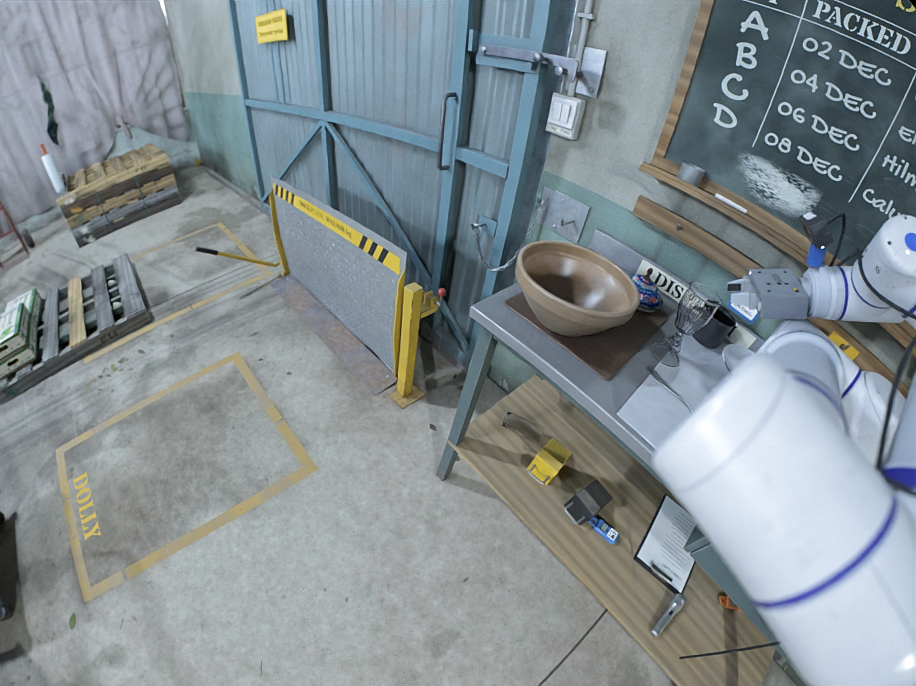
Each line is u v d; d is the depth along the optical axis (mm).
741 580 180
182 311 2257
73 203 2750
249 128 2502
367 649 1104
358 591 1235
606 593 922
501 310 825
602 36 638
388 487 1494
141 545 1320
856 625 93
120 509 1415
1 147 2689
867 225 354
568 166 968
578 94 801
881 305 271
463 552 1314
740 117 488
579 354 729
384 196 1743
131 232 3145
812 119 358
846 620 99
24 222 3451
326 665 1070
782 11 277
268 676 1040
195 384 1859
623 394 664
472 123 1109
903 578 79
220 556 1310
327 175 1977
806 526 132
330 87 1603
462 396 1096
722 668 704
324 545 1346
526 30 753
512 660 1051
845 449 129
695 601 857
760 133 470
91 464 1551
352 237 1515
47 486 1464
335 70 1491
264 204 3009
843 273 332
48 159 2431
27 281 2763
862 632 89
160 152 3092
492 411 1366
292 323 2136
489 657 1065
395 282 1421
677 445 213
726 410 181
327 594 1229
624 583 934
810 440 142
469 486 1485
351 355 1951
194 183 3905
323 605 1203
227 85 2620
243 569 1281
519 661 1046
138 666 1021
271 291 2345
